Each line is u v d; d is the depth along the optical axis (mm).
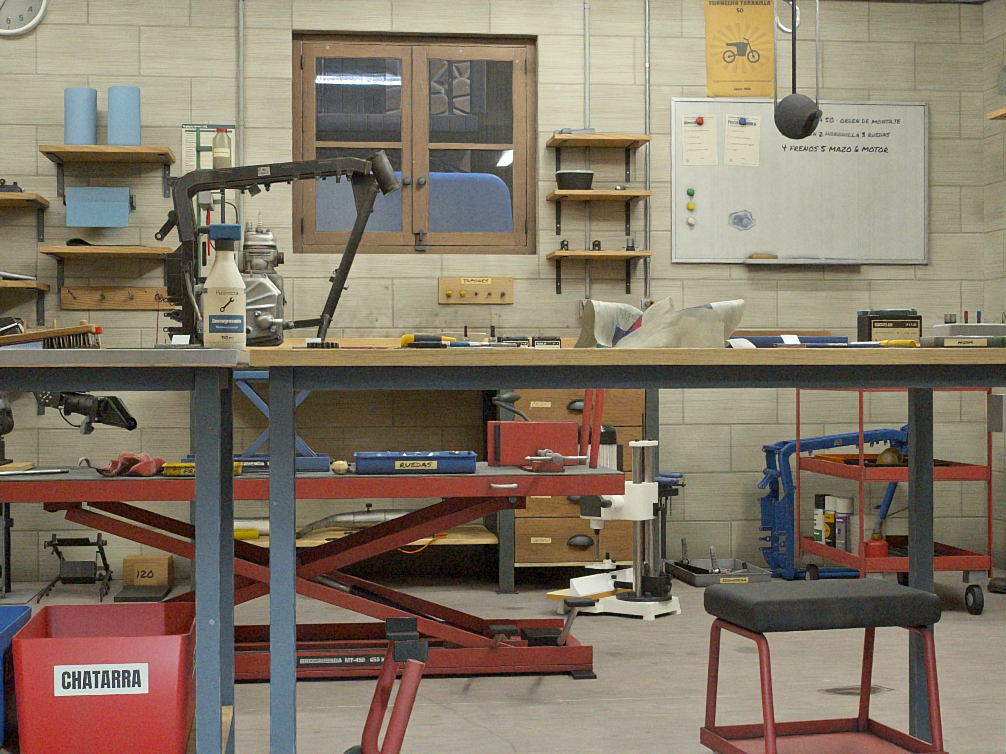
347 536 4756
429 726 3780
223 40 6512
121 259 6466
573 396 6066
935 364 2820
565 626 4258
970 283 6887
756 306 6776
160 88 6483
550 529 6057
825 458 5955
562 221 6677
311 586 4348
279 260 4544
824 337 3138
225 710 3098
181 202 4423
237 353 2633
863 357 2753
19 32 6380
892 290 6846
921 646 3318
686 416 6741
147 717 2685
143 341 6476
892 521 6847
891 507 6847
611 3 6700
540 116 6666
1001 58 6711
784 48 6788
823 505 6017
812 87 6803
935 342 2796
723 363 2725
